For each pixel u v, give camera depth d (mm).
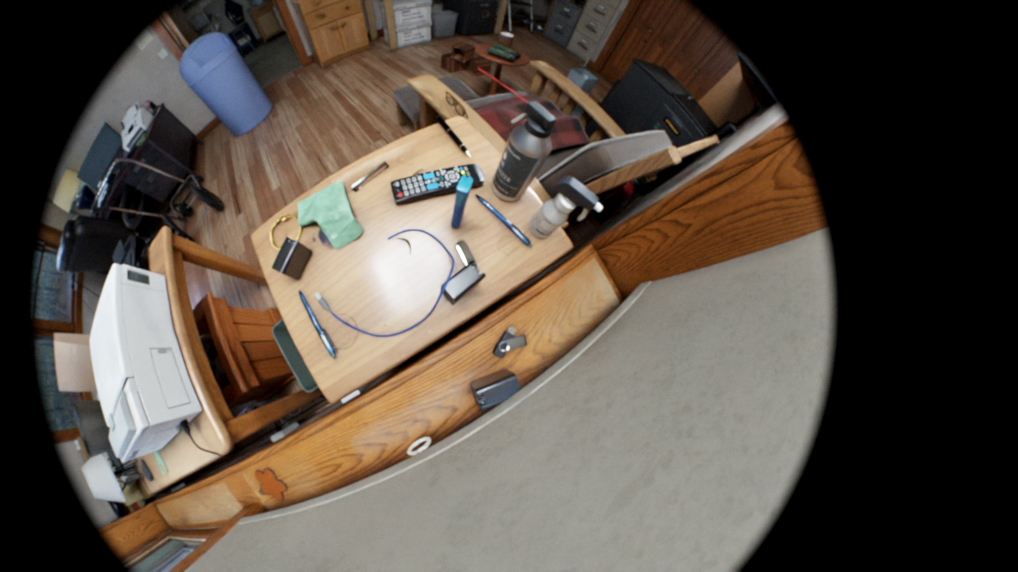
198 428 364
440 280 398
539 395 242
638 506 59
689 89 633
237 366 648
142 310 285
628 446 99
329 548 137
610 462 100
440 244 404
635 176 289
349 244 403
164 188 936
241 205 1202
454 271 399
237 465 339
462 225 407
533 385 270
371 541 136
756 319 61
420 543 118
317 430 354
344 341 386
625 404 134
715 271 144
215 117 1212
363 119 1265
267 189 1211
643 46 671
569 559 57
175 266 466
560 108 1308
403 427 352
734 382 59
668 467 64
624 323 243
